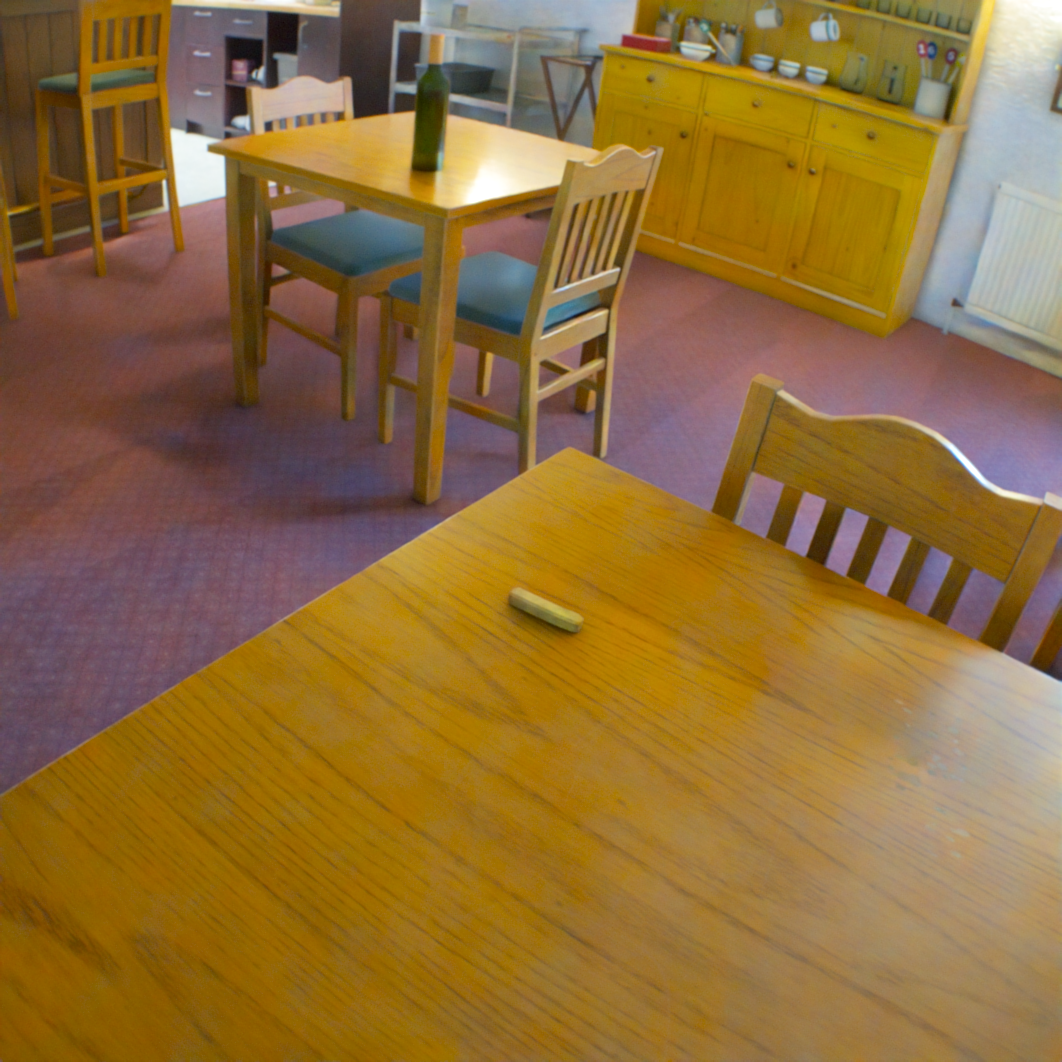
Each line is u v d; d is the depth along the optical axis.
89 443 2.263
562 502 0.903
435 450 2.110
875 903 0.553
